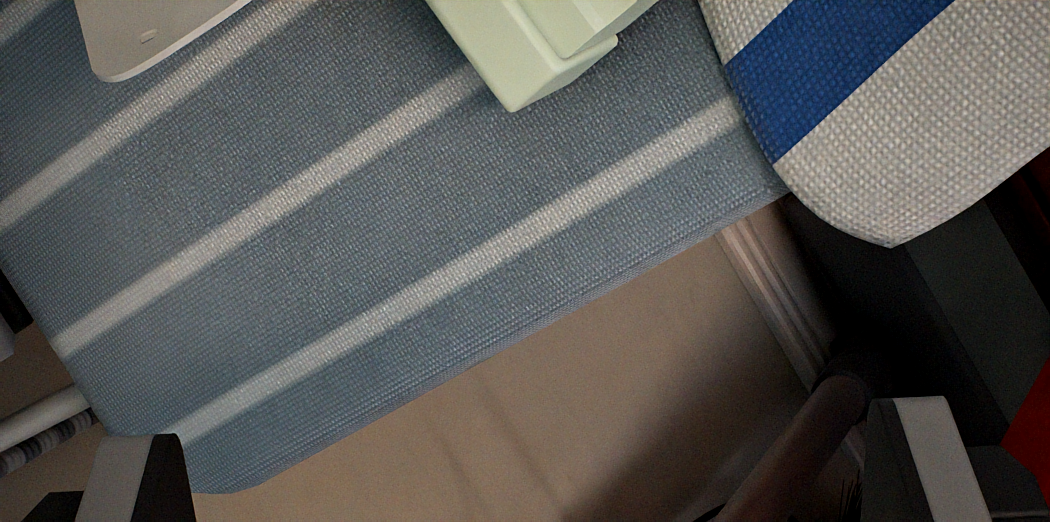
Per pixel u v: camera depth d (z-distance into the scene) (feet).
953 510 0.524
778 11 1.127
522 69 1.124
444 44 1.237
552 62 1.113
